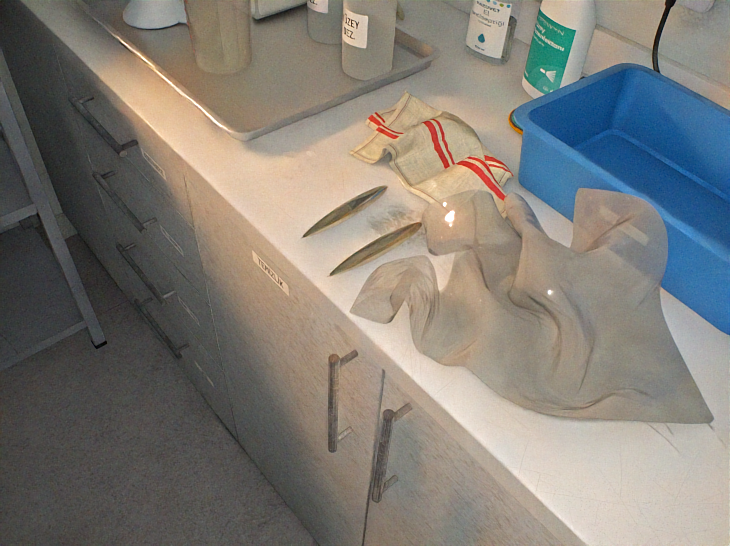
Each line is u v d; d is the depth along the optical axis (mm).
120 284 1614
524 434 515
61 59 1061
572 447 509
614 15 875
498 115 843
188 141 768
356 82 879
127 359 1617
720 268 562
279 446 1101
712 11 770
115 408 1517
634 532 462
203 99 831
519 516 555
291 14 1017
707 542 458
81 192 1462
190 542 1309
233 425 1321
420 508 727
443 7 1070
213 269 922
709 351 584
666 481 491
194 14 1003
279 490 1269
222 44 937
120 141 1000
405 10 1053
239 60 906
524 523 554
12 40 1314
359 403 723
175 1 979
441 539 721
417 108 807
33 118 1527
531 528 548
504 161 772
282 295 754
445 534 705
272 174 732
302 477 1078
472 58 949
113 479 1394
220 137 777
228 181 719
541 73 843
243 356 1012
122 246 1242
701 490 487
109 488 1379
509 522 575
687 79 818
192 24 978
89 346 1638
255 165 742
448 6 1074
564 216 700
